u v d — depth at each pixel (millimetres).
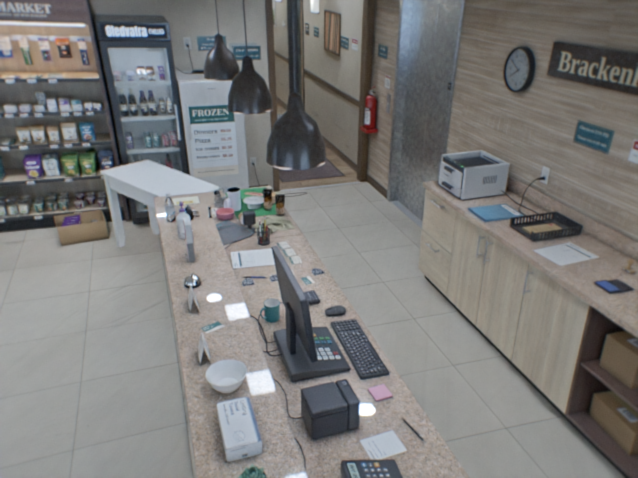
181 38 6015
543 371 3580
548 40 3947
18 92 5789
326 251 5570
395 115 6280
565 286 3234
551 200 4052
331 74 8163
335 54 7830
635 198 3431
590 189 3737
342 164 7983
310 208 6551
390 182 6620
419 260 4997
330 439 2172
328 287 3173
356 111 7416
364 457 2097
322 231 5987
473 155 4570
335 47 7837
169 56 5444
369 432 2204
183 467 3219
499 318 3942
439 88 5515
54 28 5653
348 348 2631
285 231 3838
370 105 6681
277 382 2458
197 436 1932
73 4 5247
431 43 5566
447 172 4430
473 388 3796
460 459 3272
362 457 2097
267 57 6342
